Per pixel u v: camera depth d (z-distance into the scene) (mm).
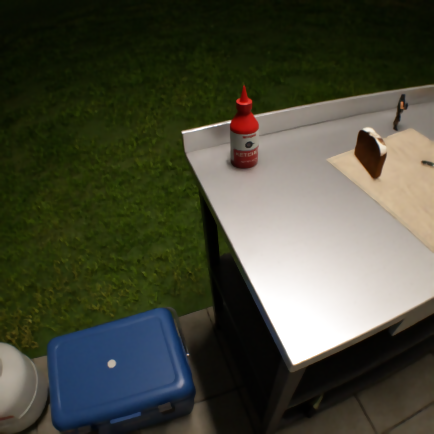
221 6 6104
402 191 698
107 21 5905
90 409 887
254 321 966
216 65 3634
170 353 1013
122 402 903
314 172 762
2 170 2415
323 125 910
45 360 1356
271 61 3645
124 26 5411
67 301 1574
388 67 3529
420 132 874
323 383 818
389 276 549
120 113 2909
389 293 525
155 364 992
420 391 1163
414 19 5417
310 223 650
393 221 640
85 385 944
